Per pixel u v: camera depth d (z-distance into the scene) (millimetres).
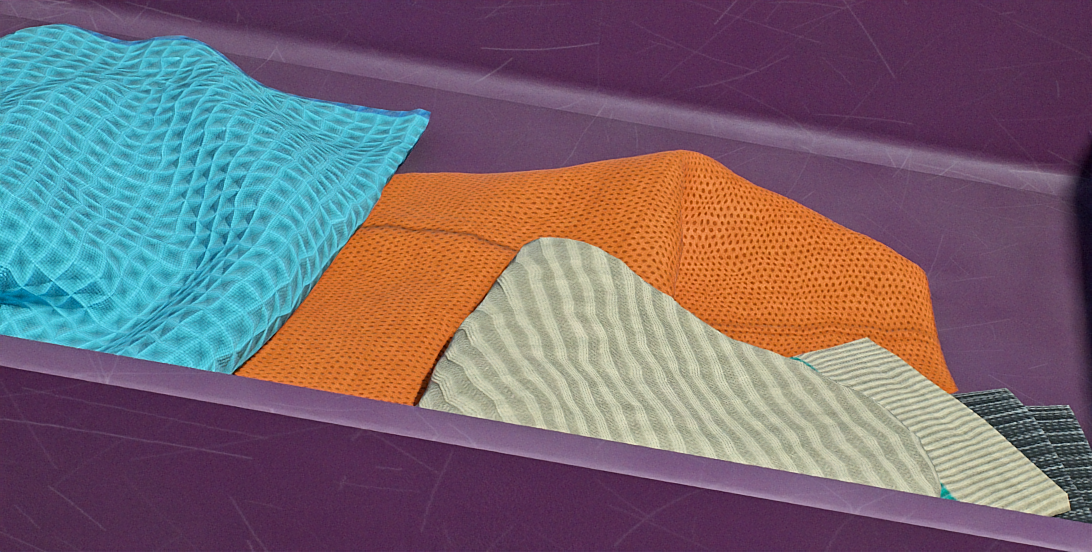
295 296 544
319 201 566
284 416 415
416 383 538
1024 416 561
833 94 666
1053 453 549
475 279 570
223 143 578
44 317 543
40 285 533
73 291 537
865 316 600
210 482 426
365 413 416
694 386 542
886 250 613
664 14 658
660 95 671
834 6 652
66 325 542
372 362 542
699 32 660
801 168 662
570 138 659
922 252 636
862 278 606
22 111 572
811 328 595
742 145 667
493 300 539
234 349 521
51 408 420
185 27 673
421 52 672
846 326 597
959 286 626
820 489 416
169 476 426
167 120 596
